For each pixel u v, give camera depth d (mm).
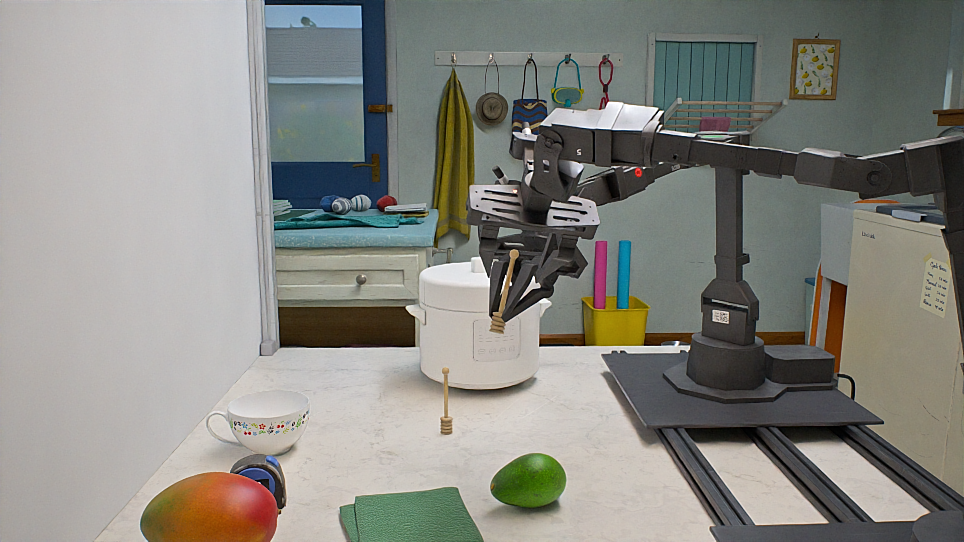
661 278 4207
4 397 703
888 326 2626
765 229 4183
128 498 969
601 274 4011
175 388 1136
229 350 1404
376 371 1515
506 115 3939
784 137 4095
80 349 849
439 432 1208
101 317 900
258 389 1404
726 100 4040
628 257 4017
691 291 4229
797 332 4294
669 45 3970
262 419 1067
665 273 4203
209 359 1292
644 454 1127
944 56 3477
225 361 1380
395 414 1284
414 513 923
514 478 936
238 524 789
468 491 1008
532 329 1385
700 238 4176
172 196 1126
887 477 1047
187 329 1188
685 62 3990
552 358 1607
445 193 3943
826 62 4022
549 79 3985
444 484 1028
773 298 4257
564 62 3957
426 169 4042
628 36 3962
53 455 789
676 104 3577
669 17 3953
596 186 1039
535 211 838
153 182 1056
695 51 3982
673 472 1066
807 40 3984
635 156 737
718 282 1303
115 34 935
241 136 1484
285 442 1096
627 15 3942
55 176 796
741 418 1172
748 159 679
